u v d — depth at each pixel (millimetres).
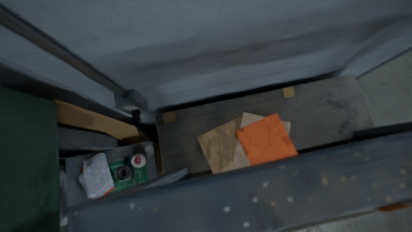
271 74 725
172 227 203
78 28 318
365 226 1404
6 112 341
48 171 397
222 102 810
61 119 596
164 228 202
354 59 755
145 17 325
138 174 912
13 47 331
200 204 207
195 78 616
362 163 212
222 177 215
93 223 205
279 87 924
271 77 759
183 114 802
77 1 271
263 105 804
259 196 207
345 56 702
